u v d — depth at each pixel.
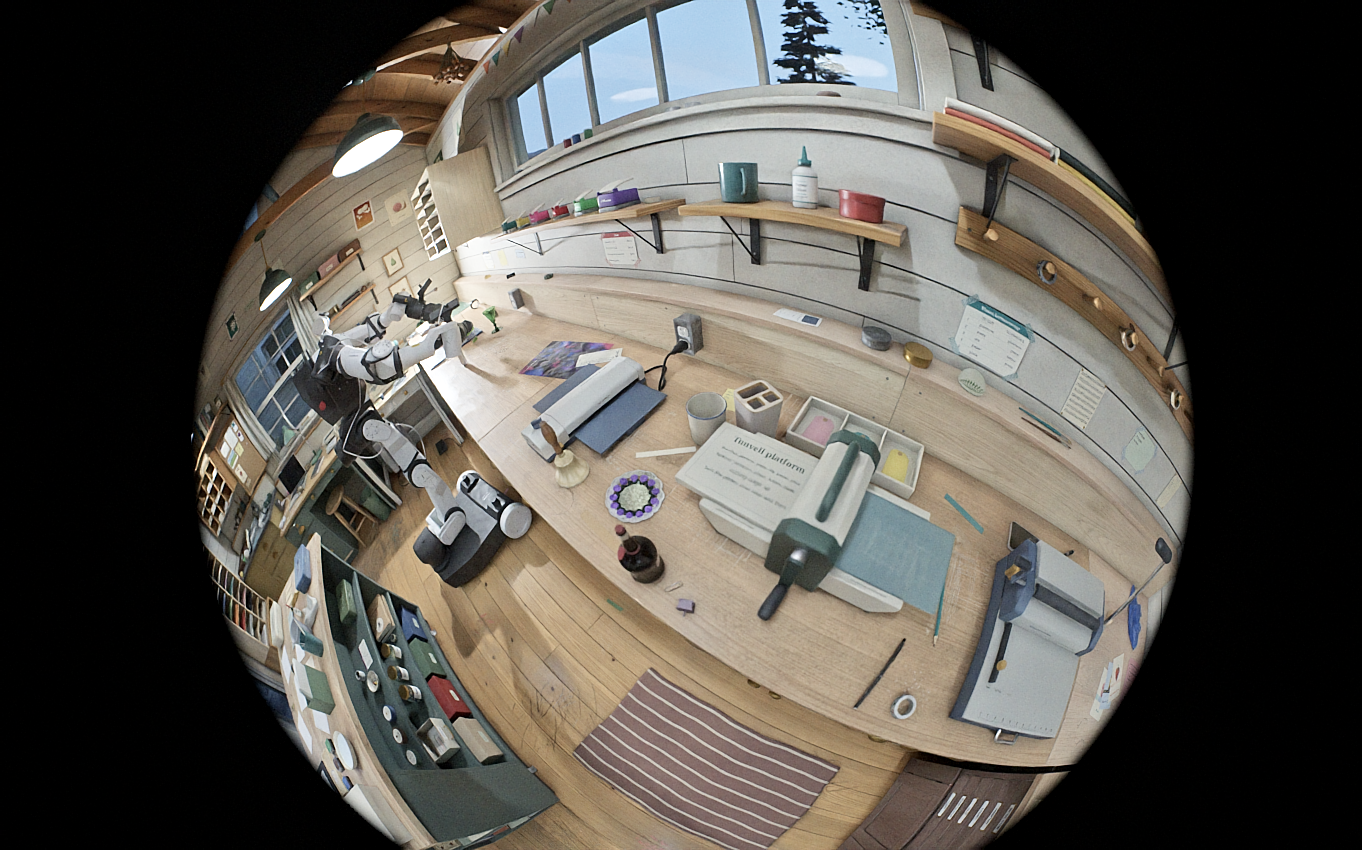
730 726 0.901
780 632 0.432
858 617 0.425
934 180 0.308
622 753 0.829
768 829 0.509
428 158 1.069
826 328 0.647
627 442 0.734
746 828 0.529
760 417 0.602
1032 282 0.286
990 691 0.224
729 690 1.020
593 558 0.549
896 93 0.222
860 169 0.388
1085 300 0.187
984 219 0.282
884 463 0.614
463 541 1.382
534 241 1.143
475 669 1.050
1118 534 0.209
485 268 1.631
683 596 0.492
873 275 0.542
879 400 0.634
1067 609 0.199
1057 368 0.328
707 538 0.560
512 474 0.702
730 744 0.844
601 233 0.918
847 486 0.426
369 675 0.469
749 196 0.488
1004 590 0.331
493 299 1.604
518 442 0.775
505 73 0.409
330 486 1.447
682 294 0.824
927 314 0.513
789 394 0.792
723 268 0.768
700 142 0.515
